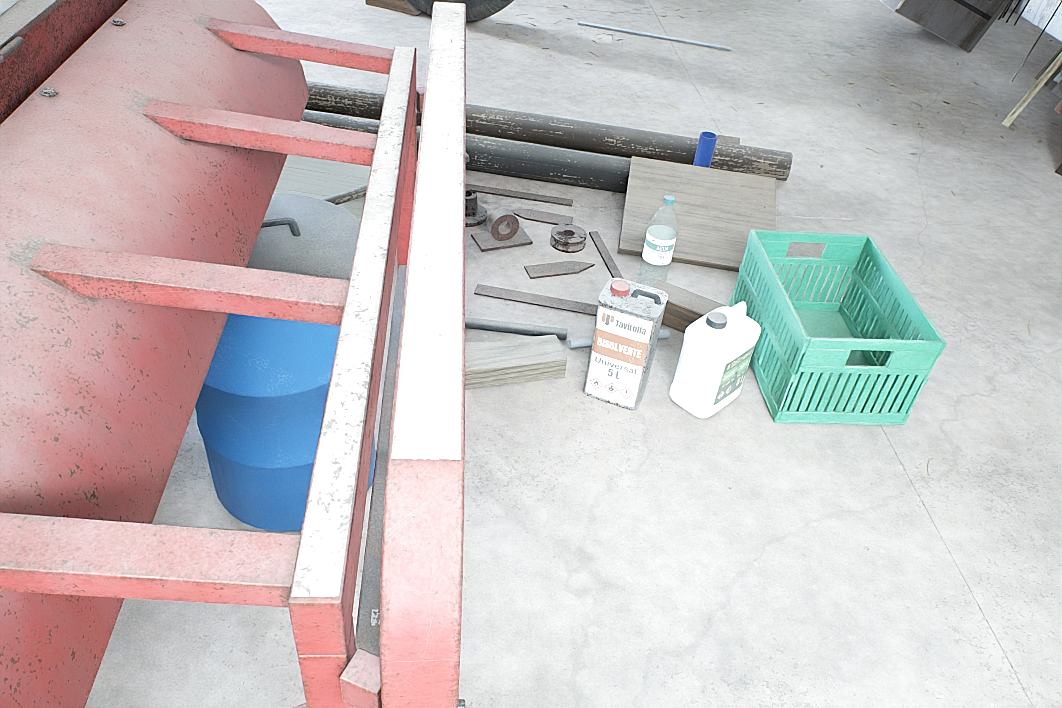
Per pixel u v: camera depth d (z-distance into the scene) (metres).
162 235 1.017
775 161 3.154
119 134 1.064
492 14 4.223
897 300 2.198
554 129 3.197
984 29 4.637
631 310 1.951
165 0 1.401
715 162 3.180
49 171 0.950
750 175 2.917
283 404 1.511
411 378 0.658
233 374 1.459
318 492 0.684
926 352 2.000
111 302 0.889
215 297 0.869
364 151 1.179
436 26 1.307
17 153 0.953
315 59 1.441
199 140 1.153
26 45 1.076
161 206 1.042
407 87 1.353
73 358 0.810
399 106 1.292
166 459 0.908
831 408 2.106
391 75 1.386
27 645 0.650
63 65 1.142
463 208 0.876
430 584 0.559
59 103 1.061
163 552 0.616
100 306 0.873
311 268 1.435
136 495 0.833
